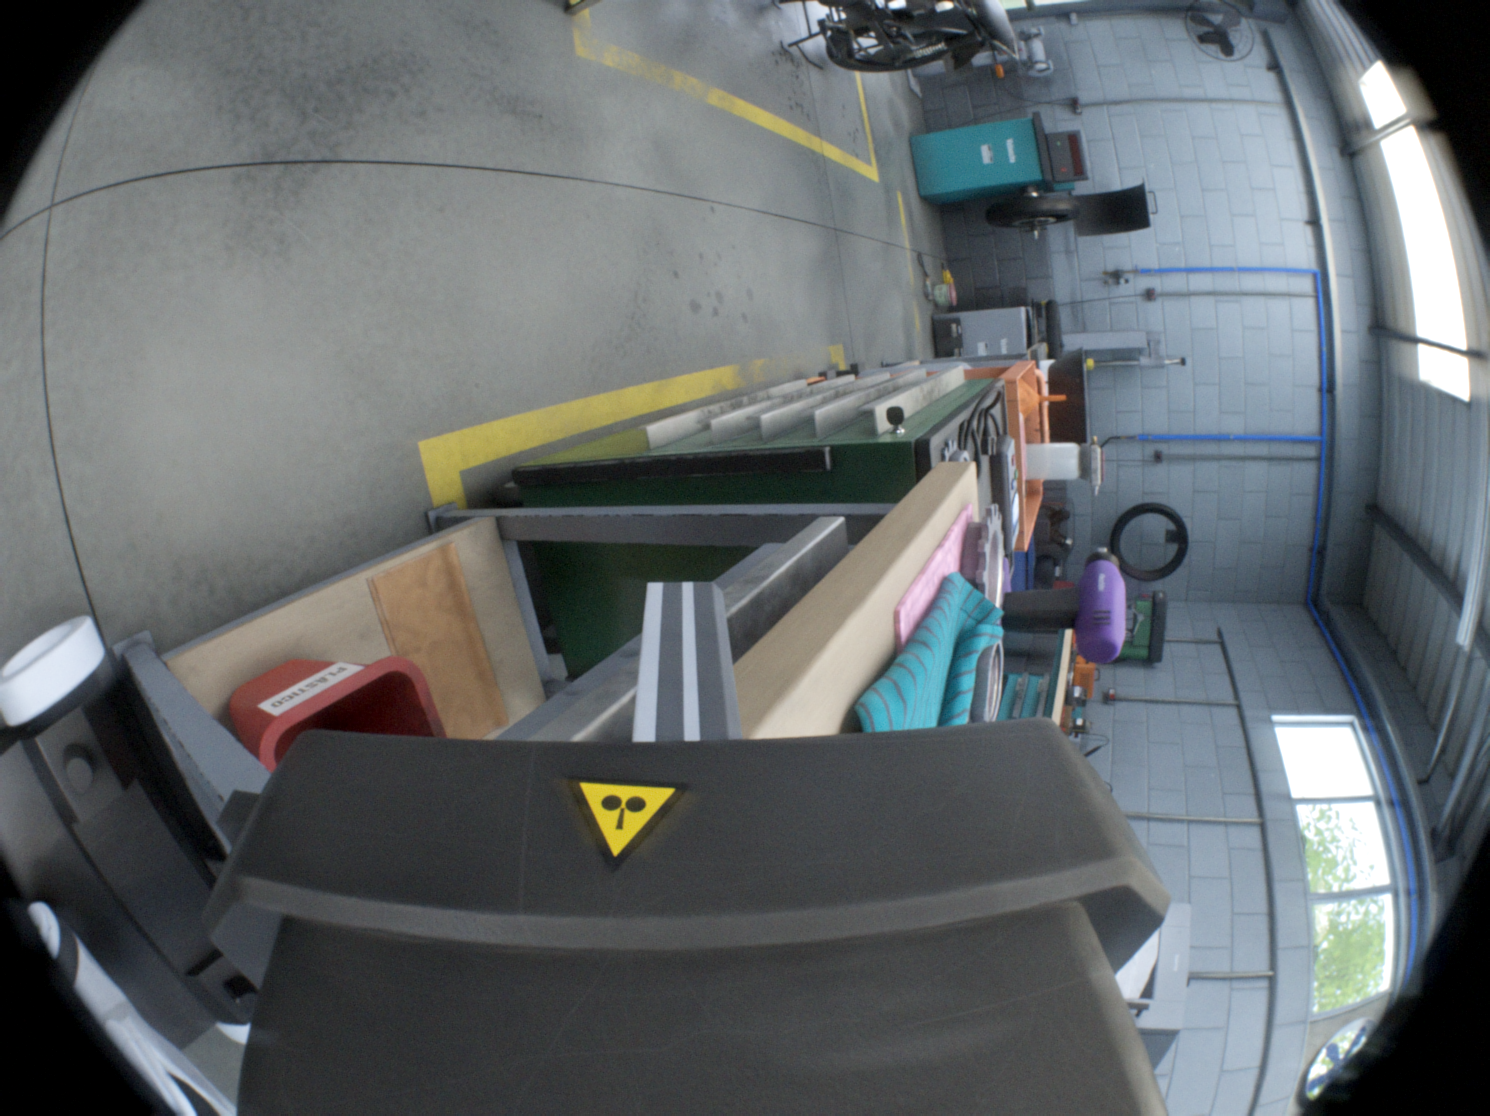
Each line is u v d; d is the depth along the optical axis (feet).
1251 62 9.036
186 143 1.938
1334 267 9.921
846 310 8.827
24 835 1.002
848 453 2.466
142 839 1.534
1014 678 9.732
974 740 0.226
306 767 0.196
